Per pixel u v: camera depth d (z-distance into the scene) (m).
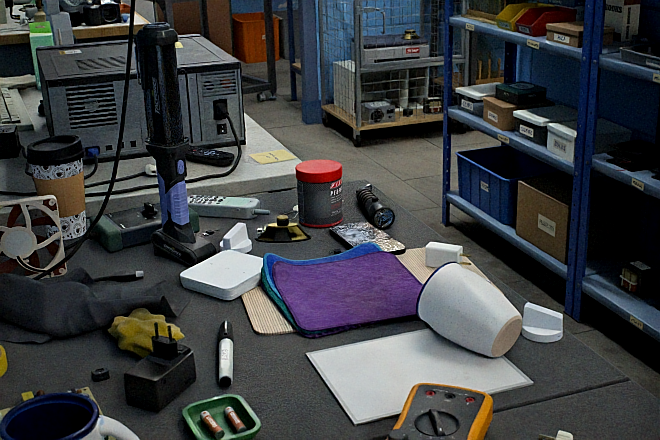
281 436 0.911
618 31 2.753
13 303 1.150
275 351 1.077
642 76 2.375
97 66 1.801
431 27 5.279
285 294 1.192
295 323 1.121
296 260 1.296
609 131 2.785
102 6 3.298
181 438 0.913
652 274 2.653
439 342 1.079
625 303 2.637
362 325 1.124
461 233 3.577
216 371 1.037
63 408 0.798
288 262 1.278
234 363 1.053
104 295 1.223
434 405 0.889
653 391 2.444
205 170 1.707
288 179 1.673
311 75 5.175
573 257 2.806
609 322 2.829
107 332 1.137
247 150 1.827
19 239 1.272
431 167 4.409
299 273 1.253
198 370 1.041
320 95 5.224
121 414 0.958
